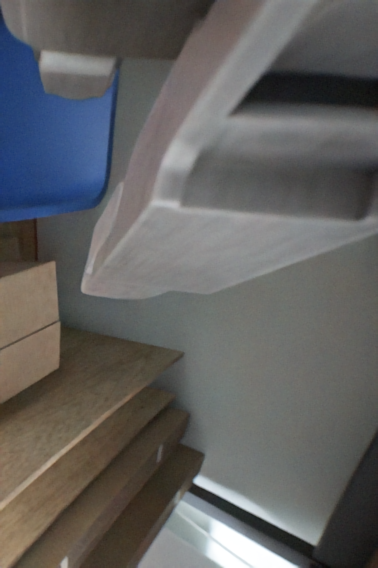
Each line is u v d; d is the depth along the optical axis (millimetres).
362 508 492
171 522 878
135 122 591
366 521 495
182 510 833
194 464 643
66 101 393
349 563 533
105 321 786
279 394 574
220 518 668
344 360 499
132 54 56
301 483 605
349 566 535
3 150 487
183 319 643
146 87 563
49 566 388
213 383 648
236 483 696
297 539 601
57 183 438
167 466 643
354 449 531
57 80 89
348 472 549
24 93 430
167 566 670
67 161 417
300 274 498
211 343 622
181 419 611
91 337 735
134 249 52
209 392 661
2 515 439
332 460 558
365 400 500
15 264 436
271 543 610
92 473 489
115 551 501
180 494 610
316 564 566
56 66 82
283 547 596
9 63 432
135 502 574
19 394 530
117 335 775
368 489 478
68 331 791
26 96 429
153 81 553
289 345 538
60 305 885
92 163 395
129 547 505
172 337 673
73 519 439
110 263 59
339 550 536
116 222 57
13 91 441
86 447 542
